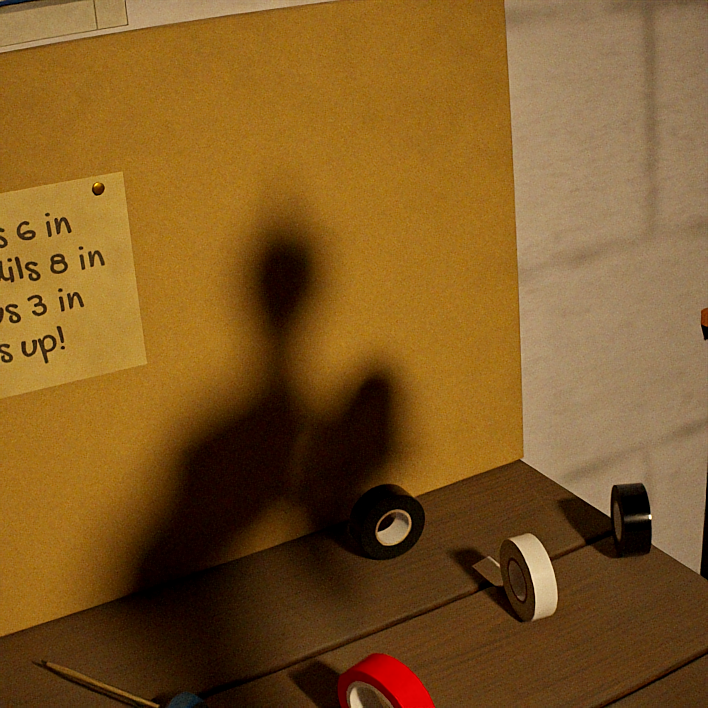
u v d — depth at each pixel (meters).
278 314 0.752
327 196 0.742
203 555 0.784
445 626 0.707
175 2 0.670
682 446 1.026
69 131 0.645
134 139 0.666
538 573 0.675
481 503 0.847
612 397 0.959
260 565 0.793
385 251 0.777
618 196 0.891
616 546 0.766
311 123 0.719
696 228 0.946
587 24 0.824
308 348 0.772
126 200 0.676
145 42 0.649
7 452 0.689
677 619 0.687
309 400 0.786
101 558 0.745
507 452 0.892
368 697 0.611
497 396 0.868
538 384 0.912
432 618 0.716
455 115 0.770
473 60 0.763
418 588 0.750
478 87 0.772
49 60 0.625
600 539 0.791
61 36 0.643
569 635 0.685
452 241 0.802
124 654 0.705
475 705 0.632
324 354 0.780
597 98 0.850
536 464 0.939
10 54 0.613
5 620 0.724
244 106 0.693
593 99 0.849
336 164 0.738
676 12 0.862
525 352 0.894
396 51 0.732
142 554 0.759
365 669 0.583
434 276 0.804
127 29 0.661
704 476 1.057
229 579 0.779
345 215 0.753
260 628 0.722
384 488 0.779
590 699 0.626
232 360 0.746
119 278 0.689
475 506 0.844
